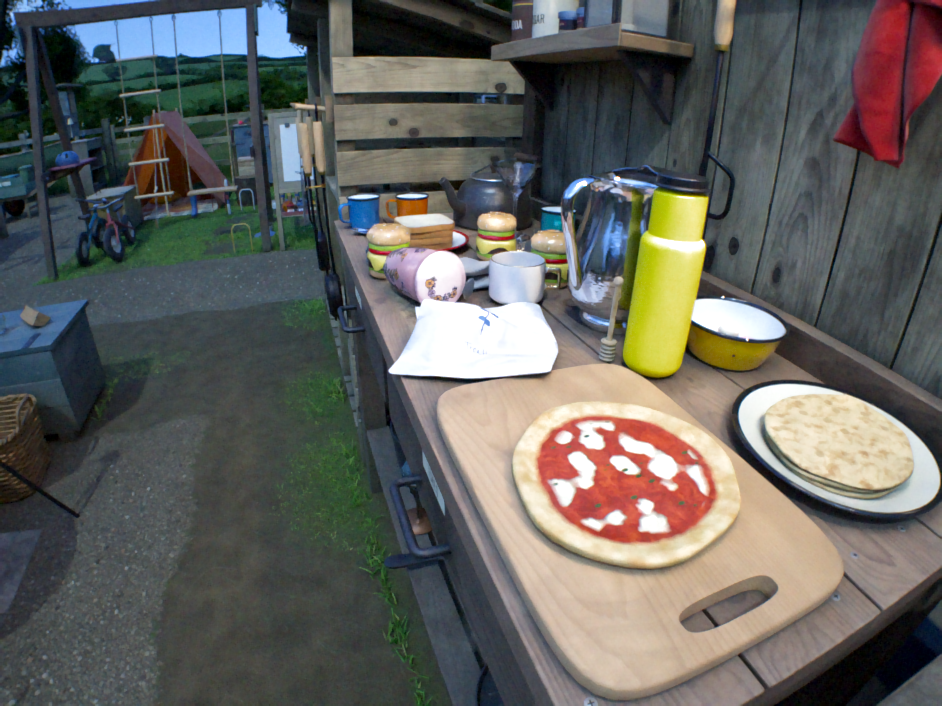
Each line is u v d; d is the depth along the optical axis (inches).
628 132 38.35
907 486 16.04
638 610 12.07
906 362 20.25
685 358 25.91
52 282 138.29
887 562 13.41
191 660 42.23
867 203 21.04
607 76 39.34
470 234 46.92
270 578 52.31
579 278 26.85
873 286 21.50
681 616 12.19
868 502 15.33
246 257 156.32
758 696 10.30
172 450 70.87
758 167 27.20
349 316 59.45
